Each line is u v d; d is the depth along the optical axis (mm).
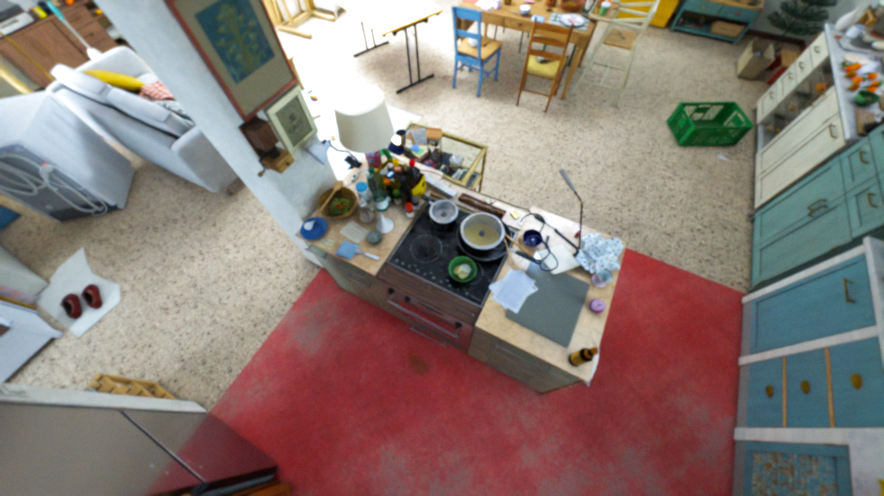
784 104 3025
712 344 2268
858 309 1600
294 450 2002
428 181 1943
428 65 4122
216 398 2165
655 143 3307
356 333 2372
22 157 2363
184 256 2746
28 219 2997
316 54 4323
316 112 3682
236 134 1335
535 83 3874
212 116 1306
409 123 2501
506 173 3141
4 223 2943
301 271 2645
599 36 4392
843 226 1878
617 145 3304
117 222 2951
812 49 2874
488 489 1880
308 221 1853
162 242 2825
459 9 3083
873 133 1938
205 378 2233
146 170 3285
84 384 2228
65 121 2653
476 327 1587
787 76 3106
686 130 3190
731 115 3294
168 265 2704
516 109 3633
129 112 2567
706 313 2384
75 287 2616
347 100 1797
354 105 1852
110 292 2586
